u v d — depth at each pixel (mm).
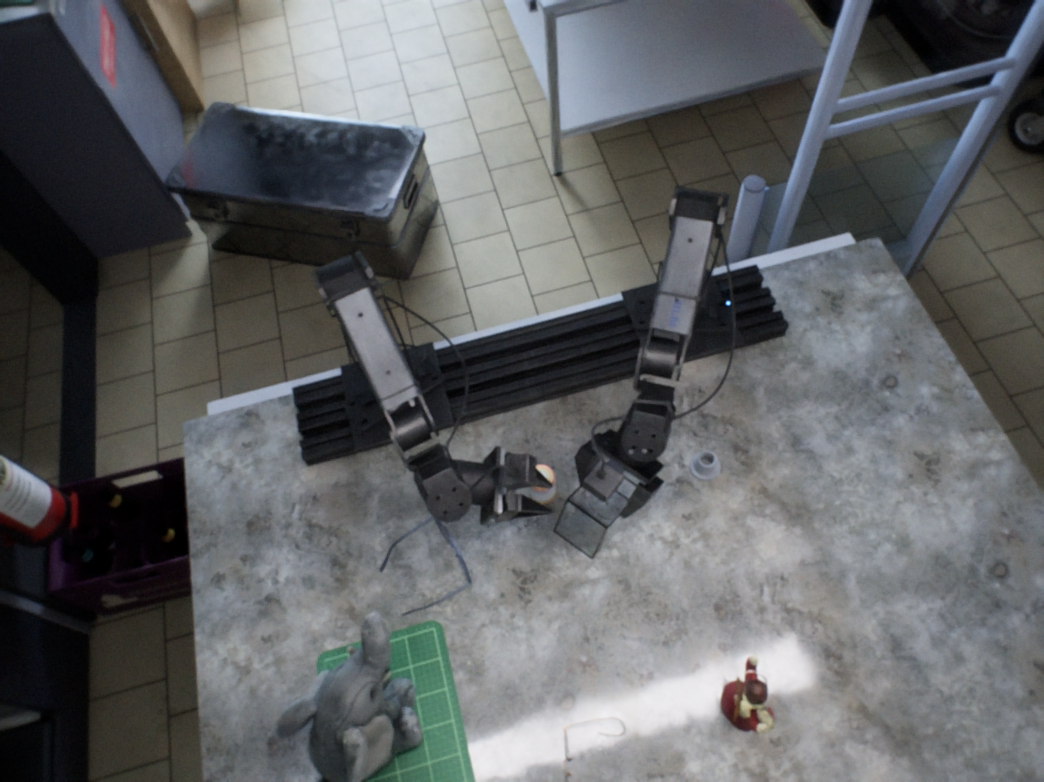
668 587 1348
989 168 2899
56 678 2031
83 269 2803
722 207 1107
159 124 2876
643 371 1104
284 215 2646
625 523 1408
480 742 1248
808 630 1300
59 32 2215
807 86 3166
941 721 1222
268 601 1380
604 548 1388
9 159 2507
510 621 1337
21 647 1928
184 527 2387
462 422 1517
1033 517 1368
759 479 1433
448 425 1480
